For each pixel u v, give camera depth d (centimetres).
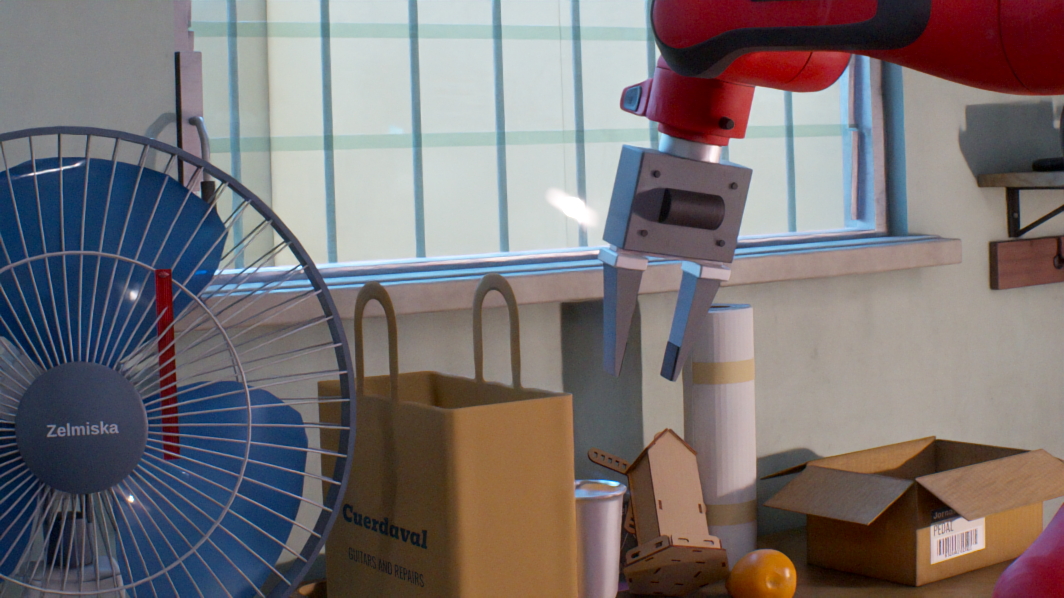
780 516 209.8
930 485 175.7
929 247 216.2
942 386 225.6
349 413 131.3
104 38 166.1
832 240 219.8
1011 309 233.4
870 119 224.4
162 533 121.9
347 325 179.2
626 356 198.0
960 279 227.9
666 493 177.2
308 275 132.3
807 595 176.2
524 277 183.6
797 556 194.3
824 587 179.2
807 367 212.7
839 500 179.7
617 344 148.8
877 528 181.1
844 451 215.8
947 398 226.1
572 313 194.2
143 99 168.1
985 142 231.3
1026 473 182.3
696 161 148.0
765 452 208.7
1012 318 233.5
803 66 137.8
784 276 202.9
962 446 198.7
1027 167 235.9
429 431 141.2
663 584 176.2
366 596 151.6
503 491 141.0
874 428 218.7
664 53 136.0
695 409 188.6
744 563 169.5
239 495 124.6
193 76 170.6
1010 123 234.3
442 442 139.2
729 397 187.4
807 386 212.6
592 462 195.0
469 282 180.0
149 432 121.1
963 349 228.0
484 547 139.8
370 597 151.0
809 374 212.9
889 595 173.9
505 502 141.0
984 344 230.2
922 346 223.7
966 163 229.2
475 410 139.8
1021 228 234.9
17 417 117.6
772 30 128.0
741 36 130.0
